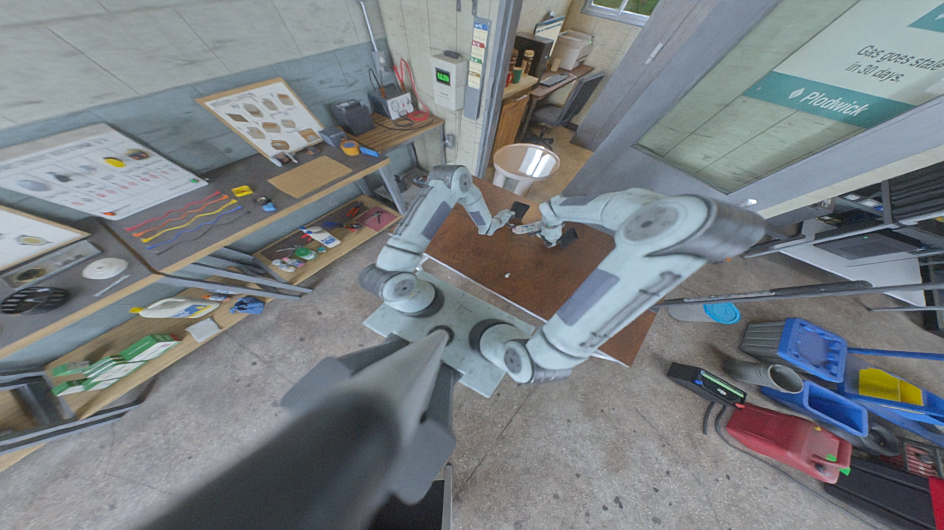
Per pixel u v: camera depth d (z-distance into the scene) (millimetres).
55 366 1153
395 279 426
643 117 825
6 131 660
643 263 230
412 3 972
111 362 1078
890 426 1402
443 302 640
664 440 1305
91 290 750
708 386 1310
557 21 1749
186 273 1342
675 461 1259
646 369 1497
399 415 75
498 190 1180
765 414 1283
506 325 549
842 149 566
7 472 1102
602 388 1426
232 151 1070
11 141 677
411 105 1403
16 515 1034
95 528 1027
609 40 2063
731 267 1958
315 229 1446
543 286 909
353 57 1138
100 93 722
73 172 740
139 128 827
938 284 358
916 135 488
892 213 1356
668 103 749
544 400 1376
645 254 227
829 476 1040
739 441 1322
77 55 653
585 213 365
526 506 1136
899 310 1688
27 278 748
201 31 770
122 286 762
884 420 1417
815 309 1792
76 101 703
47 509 1048
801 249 1822
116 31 667
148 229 882
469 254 969
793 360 1325
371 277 434
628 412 1367
